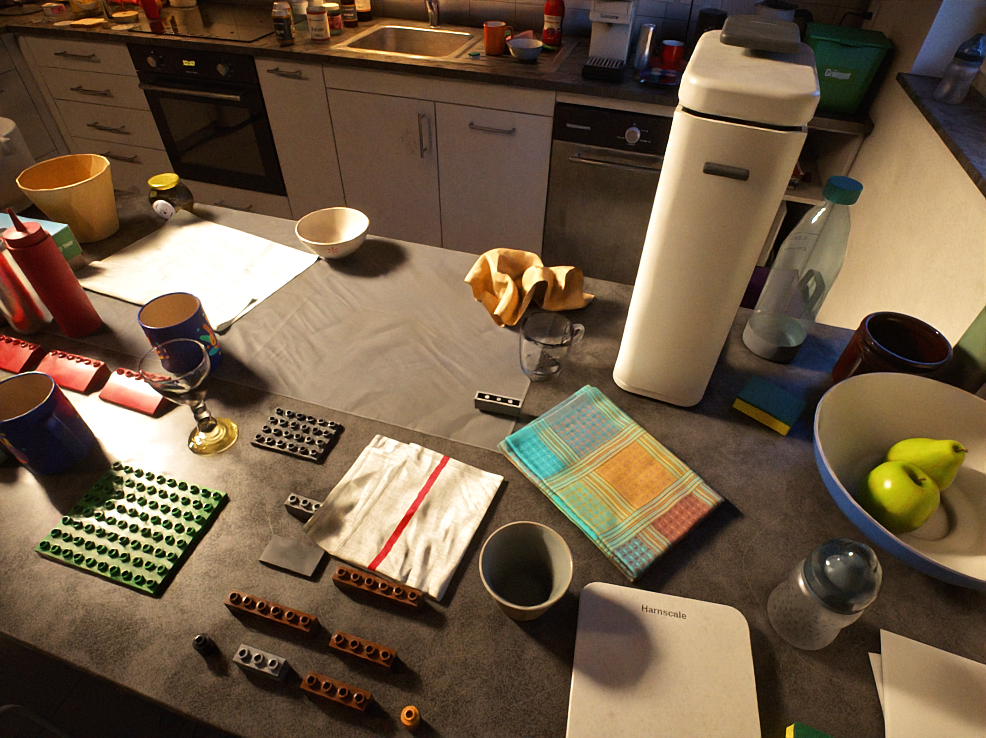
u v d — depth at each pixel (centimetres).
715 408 77.6
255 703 49.6
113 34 215.3
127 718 124.1
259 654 50.5
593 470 68.0
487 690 51.1
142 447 70.0
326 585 57.9
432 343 85.7
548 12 207.0
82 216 99.3
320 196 244.7
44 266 75.8
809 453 72.2
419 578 58.0
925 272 115.9
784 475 69.6
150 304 75.5
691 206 58.0
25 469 66.9
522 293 92.4
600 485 66.3
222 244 104.3
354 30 222.8
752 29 57.0
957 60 121.8
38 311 83.5
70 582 57.0
